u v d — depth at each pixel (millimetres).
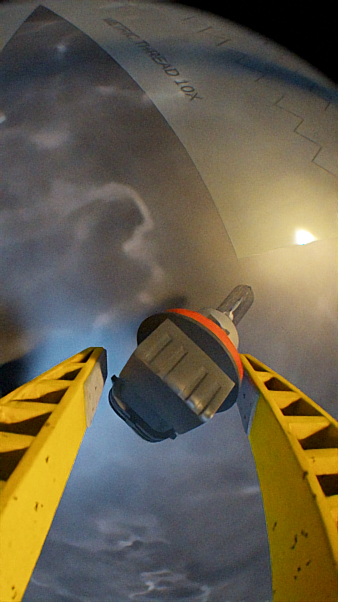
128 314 125
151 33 57
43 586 210
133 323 126
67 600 214
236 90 69
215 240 107
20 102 93
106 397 140
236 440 135
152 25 51
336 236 89
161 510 158
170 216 107
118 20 52
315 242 94
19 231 120
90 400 71
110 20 53
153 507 158
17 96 92
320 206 85
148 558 175
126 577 186
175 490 151
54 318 132
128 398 83
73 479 160
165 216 108
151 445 144
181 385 60
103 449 150
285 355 116
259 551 160
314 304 105
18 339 138
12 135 102
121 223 112
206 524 157
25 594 223
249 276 109
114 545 174
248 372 67
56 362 139
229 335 69
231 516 152
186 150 93
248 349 120
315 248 95
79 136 99
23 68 82
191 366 62
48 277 126
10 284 130
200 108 81
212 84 71
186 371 61
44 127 99
